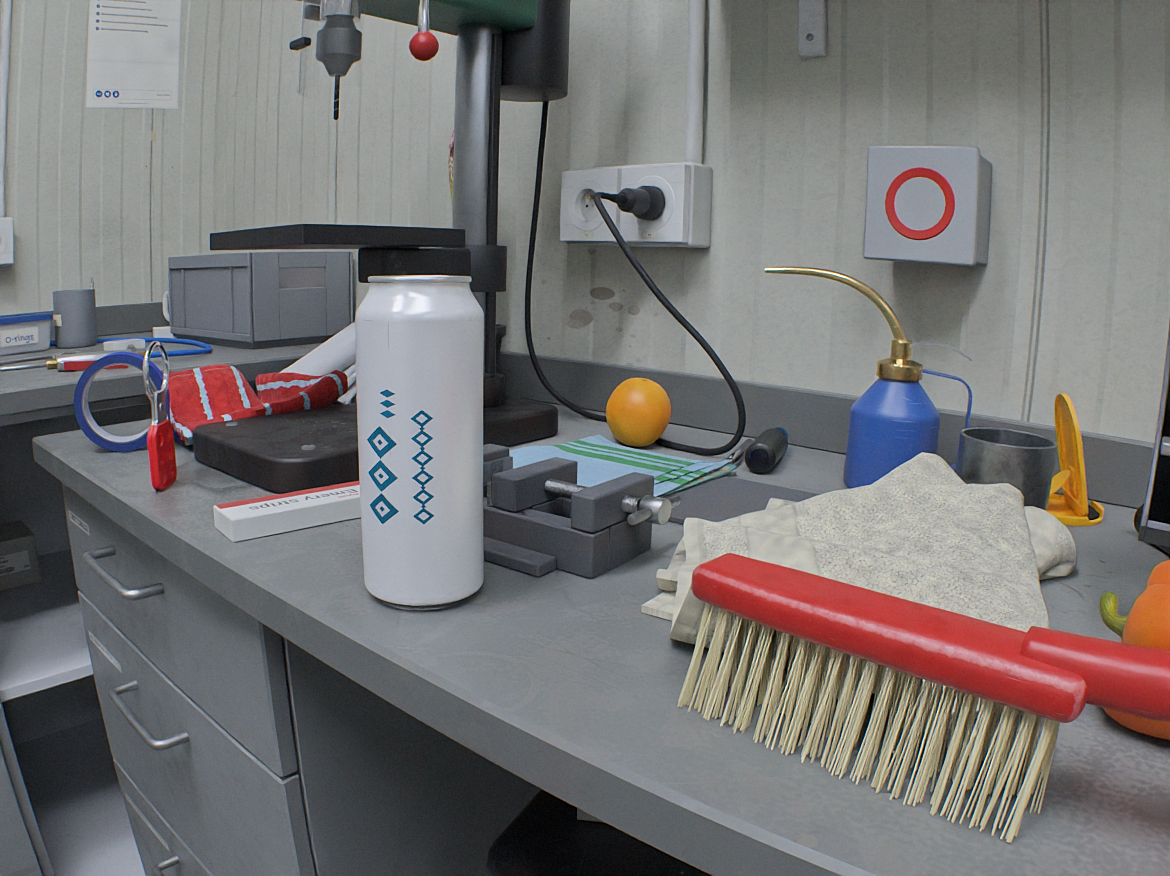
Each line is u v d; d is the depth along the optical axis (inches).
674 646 15.39
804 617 11.57
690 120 33.91
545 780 12.45
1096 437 25.52
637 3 35.35
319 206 54.10
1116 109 23.49
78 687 57.72
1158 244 23.52
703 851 10.59
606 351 40.05
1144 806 9.65
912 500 18.78
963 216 25.45
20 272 52.99
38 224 53.33
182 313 52.47
